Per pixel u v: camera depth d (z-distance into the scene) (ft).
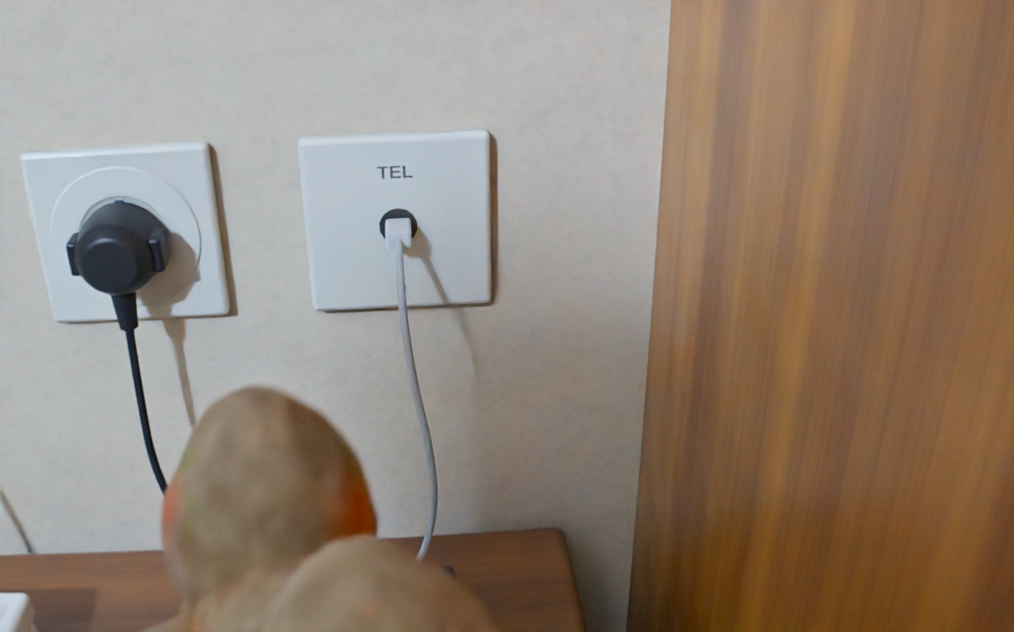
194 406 1.625
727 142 1.182
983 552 0.661
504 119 1.454
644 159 1.502
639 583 1.793
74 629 1.525
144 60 1.365
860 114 0.824
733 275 1.188
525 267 1.566
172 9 1.338
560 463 1.743
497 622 1.550
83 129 1.401
